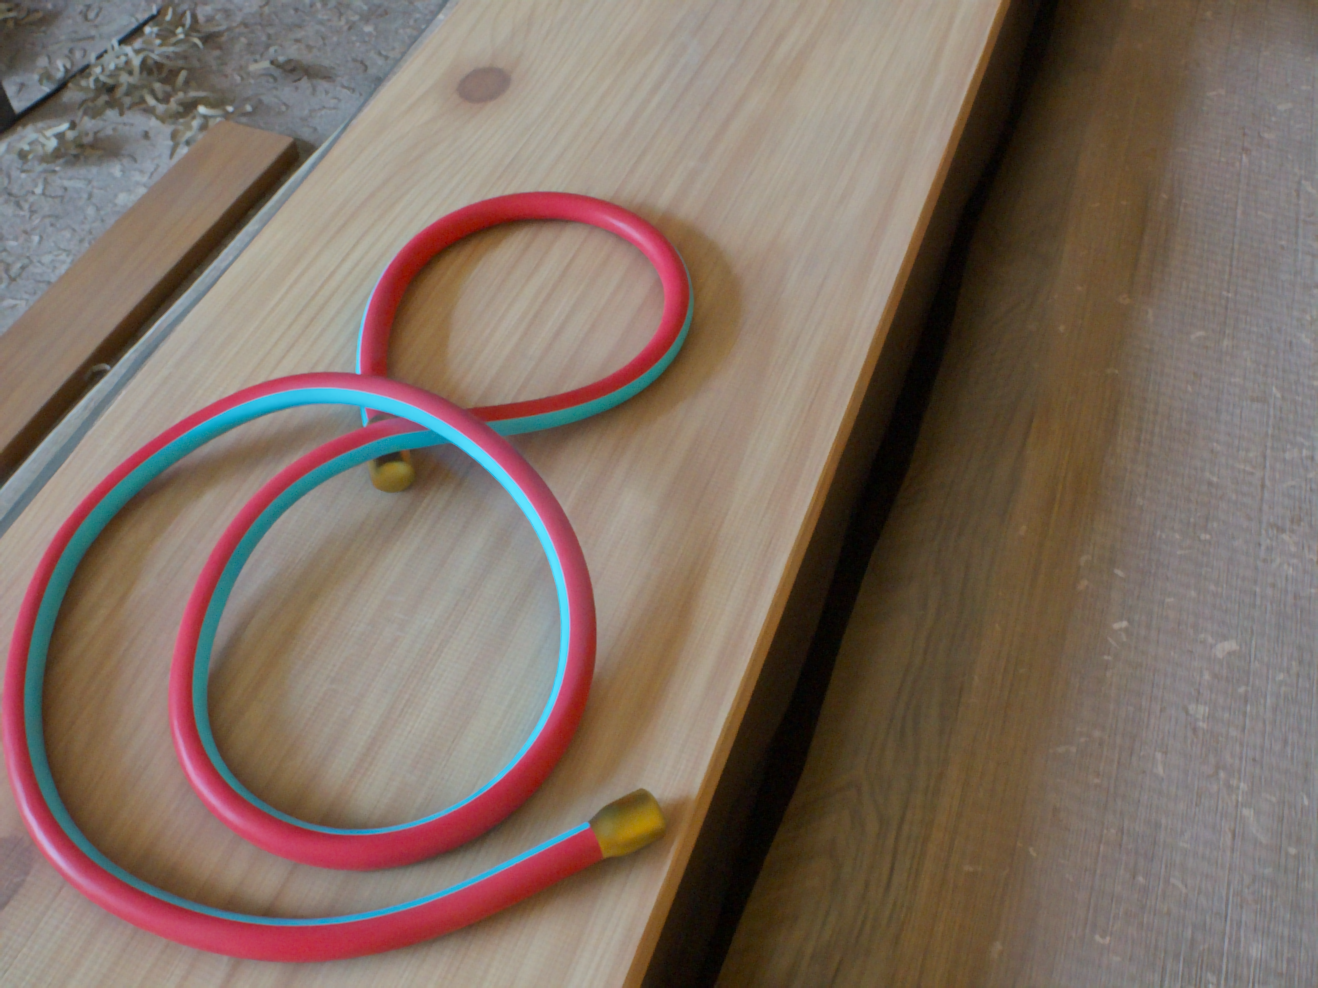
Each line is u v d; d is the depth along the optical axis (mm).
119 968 424
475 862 450
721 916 662
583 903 442
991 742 564
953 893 521
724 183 680
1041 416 681
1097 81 874
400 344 603
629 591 521
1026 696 578
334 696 489
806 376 595
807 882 557
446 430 519
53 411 1241
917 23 778
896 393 755
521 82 732
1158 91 865
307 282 628
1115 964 504
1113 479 656
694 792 468
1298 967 504
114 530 535
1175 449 669
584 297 625
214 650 501
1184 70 881
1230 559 626
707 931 692
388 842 439
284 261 637
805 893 553
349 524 539
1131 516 642
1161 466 662
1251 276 753
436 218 659
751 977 541
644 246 634
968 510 663
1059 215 787
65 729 478
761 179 682
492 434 517
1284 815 544
